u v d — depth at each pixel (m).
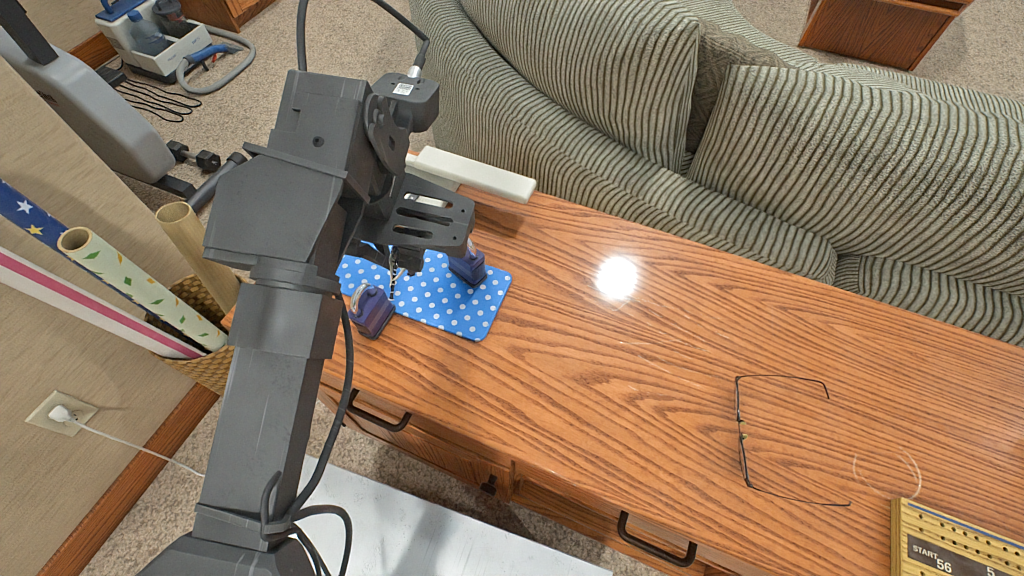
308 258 0.241
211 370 0.987
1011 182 0.604
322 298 0.243
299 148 0.247
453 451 0.764
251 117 1.965
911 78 1.337
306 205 0.244
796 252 0.761
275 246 0.241
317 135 0.248
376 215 0.357
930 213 0.650
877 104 0.641
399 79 0.383
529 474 0.685
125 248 0.956
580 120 0.922
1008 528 0.519
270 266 0.239
